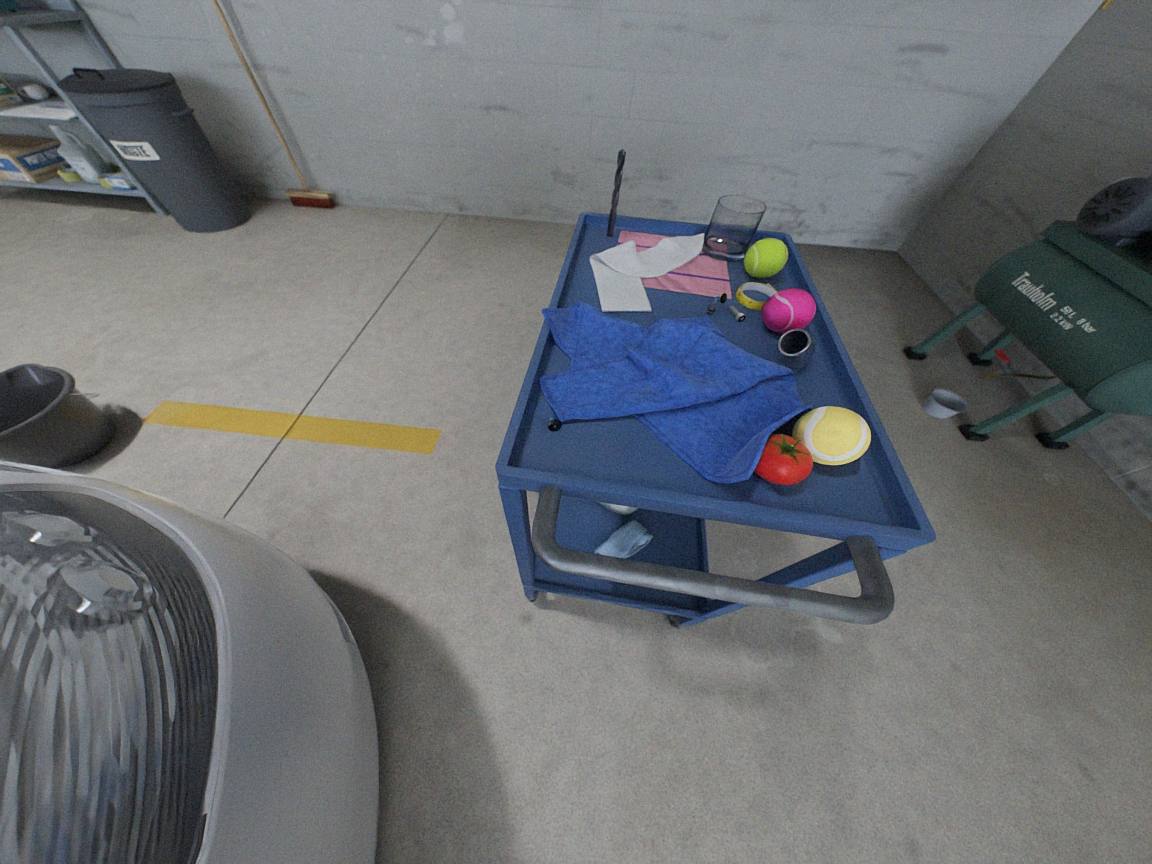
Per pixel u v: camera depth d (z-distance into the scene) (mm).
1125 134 1423
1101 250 1182
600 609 1016
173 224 2313
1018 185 1769
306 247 2194
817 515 344
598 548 845
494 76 1940
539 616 1000
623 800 785
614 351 502
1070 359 1185
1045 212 1648
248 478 1228
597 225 757
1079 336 1166
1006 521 1230
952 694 923
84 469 1226
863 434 359
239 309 1797
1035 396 1274
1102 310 1139
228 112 2206
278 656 444
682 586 308
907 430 1465
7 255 2022
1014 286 1361
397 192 2480
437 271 2079
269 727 385
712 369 472
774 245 596
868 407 434
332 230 2340
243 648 409
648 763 823
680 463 400
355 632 961
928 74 1764
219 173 2152
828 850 750
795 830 766
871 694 917
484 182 2371
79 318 1711
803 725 874
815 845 754
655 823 765
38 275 1914
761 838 757
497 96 2007
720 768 822
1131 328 1076
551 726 857
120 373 1503
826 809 787
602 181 2292
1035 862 750
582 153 2182
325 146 2300
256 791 345
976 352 1795
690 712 882
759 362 466
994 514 1244
